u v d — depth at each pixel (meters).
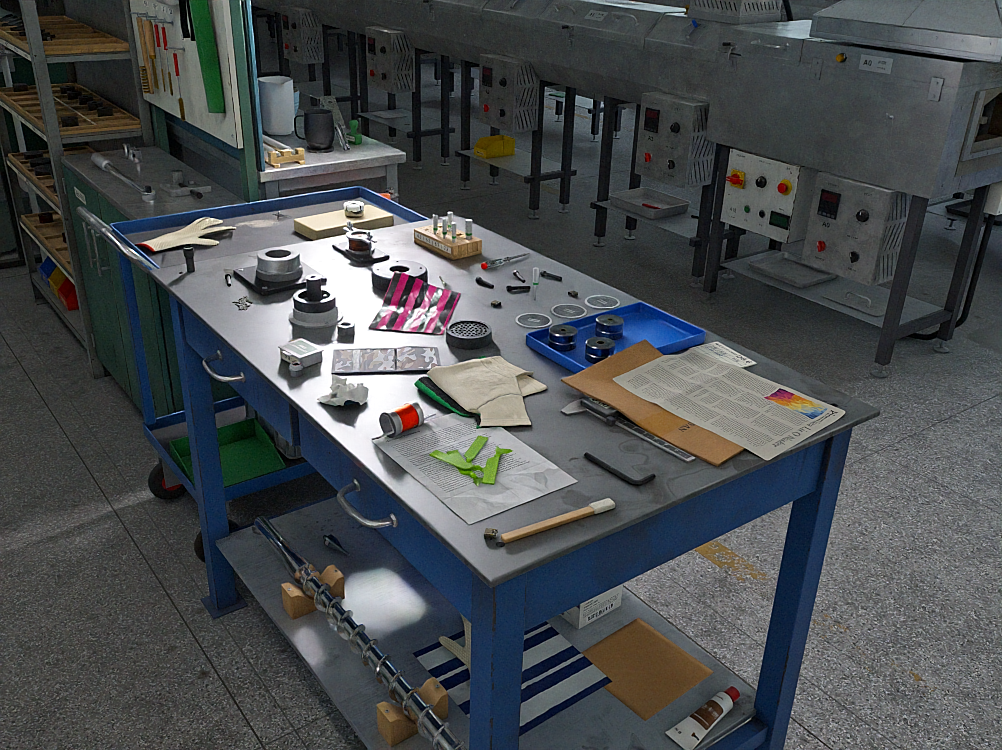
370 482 1.388
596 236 4.935
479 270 2.009
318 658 1.884
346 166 2.803
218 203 2.618
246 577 2.099
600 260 4.608
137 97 3.089
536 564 1.136
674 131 3.936
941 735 2.024
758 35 3.554
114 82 3.357
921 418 3.267
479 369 1.548
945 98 3.049
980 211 3.496
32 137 4.022
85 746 1.938
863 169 3.339
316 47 6.582
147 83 2.922
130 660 2.151
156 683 2.091
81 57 2.956
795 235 3.684
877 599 2.409
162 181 2.794
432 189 5.637
